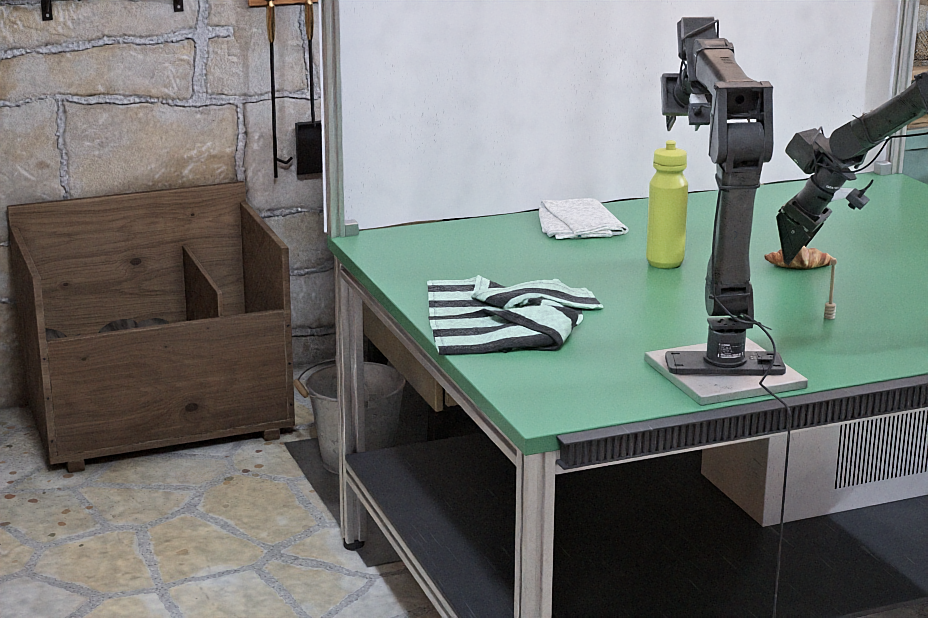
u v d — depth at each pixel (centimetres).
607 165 352.6
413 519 318.8
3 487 381.9
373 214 336.6
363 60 324.9
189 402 394.1
